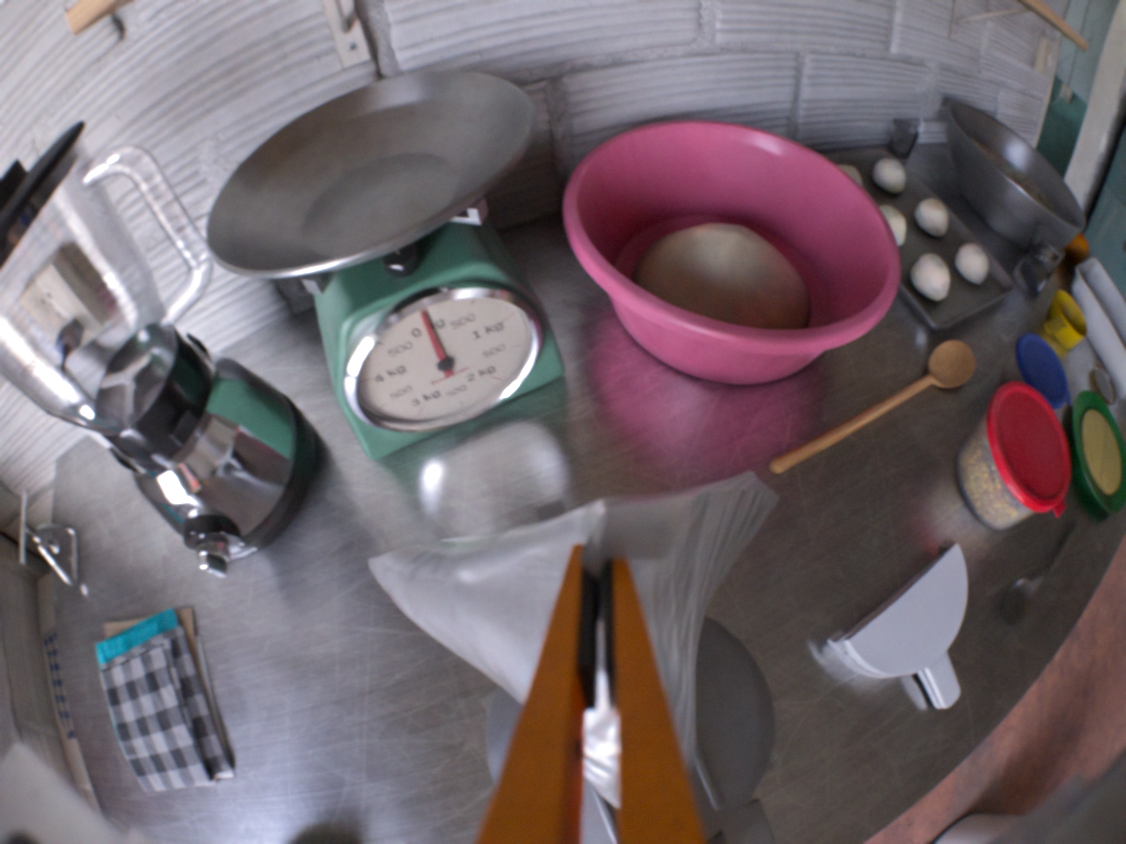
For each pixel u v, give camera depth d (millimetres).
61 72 165
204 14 231
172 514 341
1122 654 758
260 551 424
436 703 358
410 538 421
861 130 607
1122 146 665
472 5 344
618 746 53
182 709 339
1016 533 359
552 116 485
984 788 774
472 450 453
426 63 379
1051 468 307
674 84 481
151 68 244
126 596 406
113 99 240
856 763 299
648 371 474
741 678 312
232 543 377
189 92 289
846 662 336
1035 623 312
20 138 181
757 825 261
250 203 310
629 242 541
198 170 359
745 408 449
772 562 385
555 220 578
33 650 494
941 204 508
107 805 277
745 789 274
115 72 218
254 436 369
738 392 457
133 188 329
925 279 472
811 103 546
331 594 402
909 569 366
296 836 299
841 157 596
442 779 329
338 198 335
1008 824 509
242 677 369
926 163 626
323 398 493
